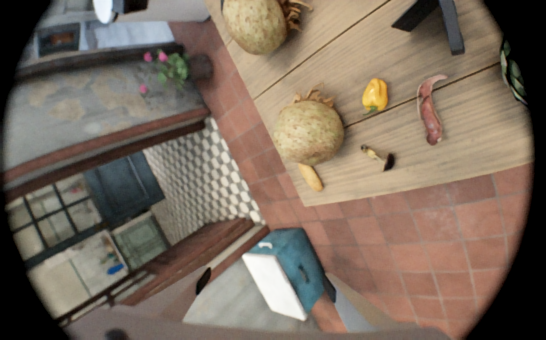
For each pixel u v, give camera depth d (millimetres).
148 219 4275
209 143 2160
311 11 398
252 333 67
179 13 1378
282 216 1849
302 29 423
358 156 444
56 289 3383
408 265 1266
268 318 1797
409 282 1297
